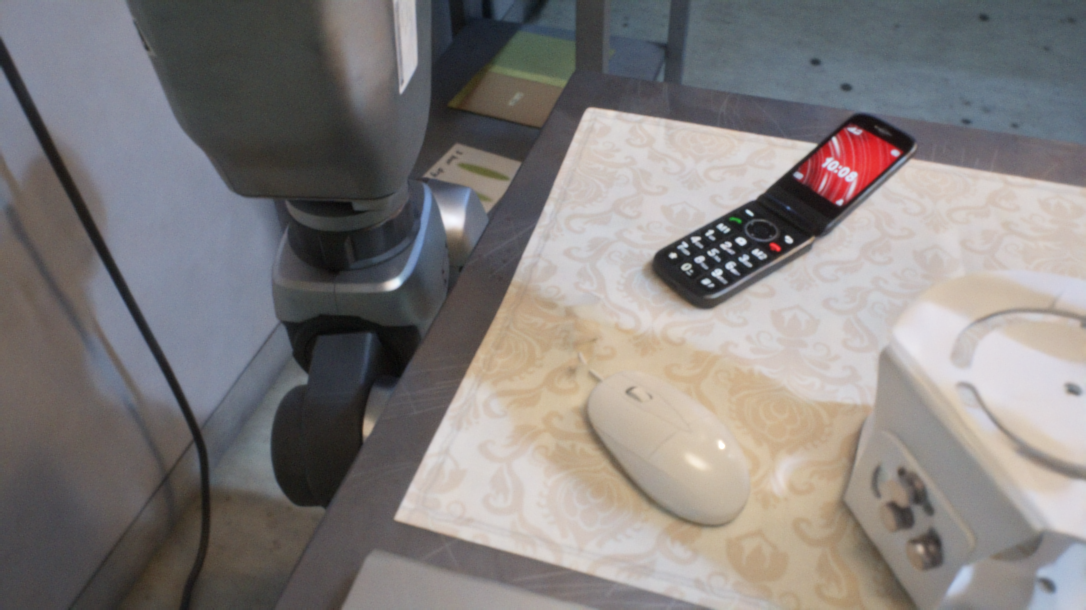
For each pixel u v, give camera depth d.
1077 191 0.503
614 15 2.494
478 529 0.353
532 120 1.605
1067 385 0.296
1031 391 0.292
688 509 0.345
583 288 0.449
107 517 1.185
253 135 0.474
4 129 0.904
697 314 0.437
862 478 0.337
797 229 0.467
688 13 1.733
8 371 0.973
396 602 0.313
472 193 0.780
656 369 0.412
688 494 0.342
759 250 0.455
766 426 0.387
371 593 0.316
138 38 1.060
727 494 0.343
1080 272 0.454
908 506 0.304
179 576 1.276
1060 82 2.203
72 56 0.969
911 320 0.316
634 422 0.361
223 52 0.434
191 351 1.291
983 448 0.276
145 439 1.230
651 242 0.477
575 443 0.382
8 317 0.958
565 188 0.512
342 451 0.580
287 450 0.591
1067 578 0.330
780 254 0.453
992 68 2.256
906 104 2.141
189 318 1.270
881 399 0.318
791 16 2.473
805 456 0.375
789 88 2.202
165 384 1.248
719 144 0.542
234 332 1.390
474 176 1.489
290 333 0.636
